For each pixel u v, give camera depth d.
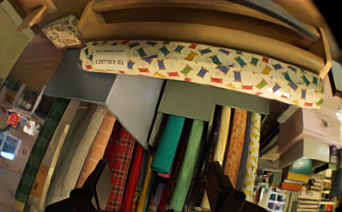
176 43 0.362
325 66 0.242
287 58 0.286
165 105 1.047
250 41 0.305
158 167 0.905
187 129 1.192
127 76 0.698
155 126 1.034
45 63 2.588
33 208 2.011
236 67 0.313
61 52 2.190
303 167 0.862
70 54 0.758
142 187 1.304
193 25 0.344
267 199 5.290
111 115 0.705
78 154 0.562
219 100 0.983
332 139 0.638
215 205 0.124
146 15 0.455
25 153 5.885
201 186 1.004
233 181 0.864
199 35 0.342
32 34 1.835
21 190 0.529
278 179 1.556
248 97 0.947
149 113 1.003
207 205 0.762
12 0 1.254
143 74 0.409
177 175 1.089
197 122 1.101
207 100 1.000
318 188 1.723
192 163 1.026
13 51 1.663
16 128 4.033
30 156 0.585
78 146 0.569
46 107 5.302
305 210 1.689
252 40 0.303
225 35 0.321
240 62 0.310
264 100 0.916
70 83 0.679
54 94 0.681
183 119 1.043
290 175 0.900
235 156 0.901
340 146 0.630
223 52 0.325
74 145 0.573
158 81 1.037
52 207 0.105
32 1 0.425
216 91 1.007
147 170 1.320
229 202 0.104
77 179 0.594
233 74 0.319
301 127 0.751
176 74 0.371
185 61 0.345
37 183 2.108
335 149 0.638
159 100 1.119
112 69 0.415
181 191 0.976
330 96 0.717
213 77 0.340
